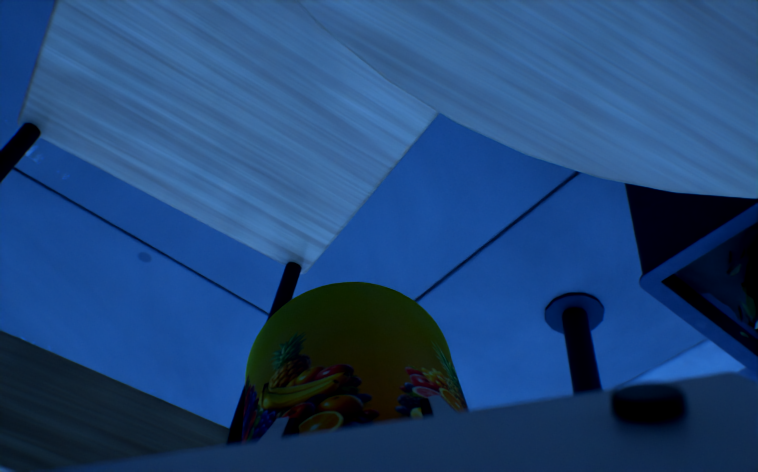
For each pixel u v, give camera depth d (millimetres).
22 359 610
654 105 355
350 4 337
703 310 893
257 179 764
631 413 55
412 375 187
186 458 62
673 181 384
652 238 889
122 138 746
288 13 633
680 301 873
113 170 777
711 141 365
